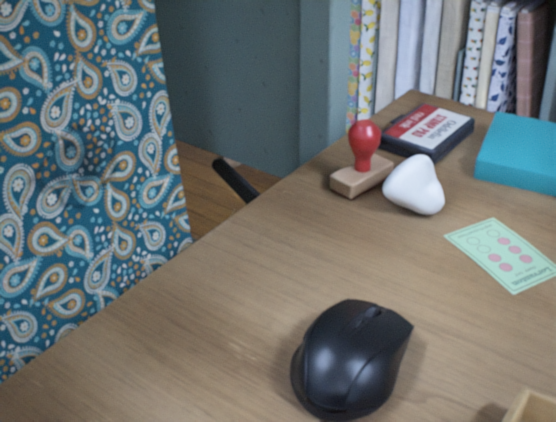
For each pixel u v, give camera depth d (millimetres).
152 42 646
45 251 606
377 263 582
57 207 605
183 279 565
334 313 486
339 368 440
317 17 719
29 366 482
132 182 674
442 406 455
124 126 646
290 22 762
